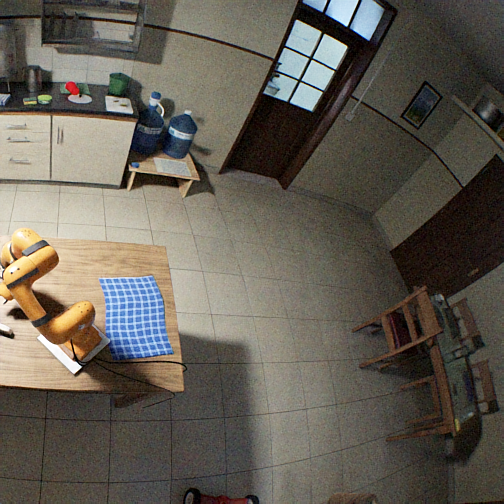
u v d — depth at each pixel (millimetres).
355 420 1604
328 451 1523
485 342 1008
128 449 1659
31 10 1567
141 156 2491
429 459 1258
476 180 963
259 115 2247
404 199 2122
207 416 1733
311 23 1201
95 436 1701
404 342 1428
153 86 2094
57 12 1576
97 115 1942
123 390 1024
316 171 2475
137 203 2597
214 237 2432
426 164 1635
